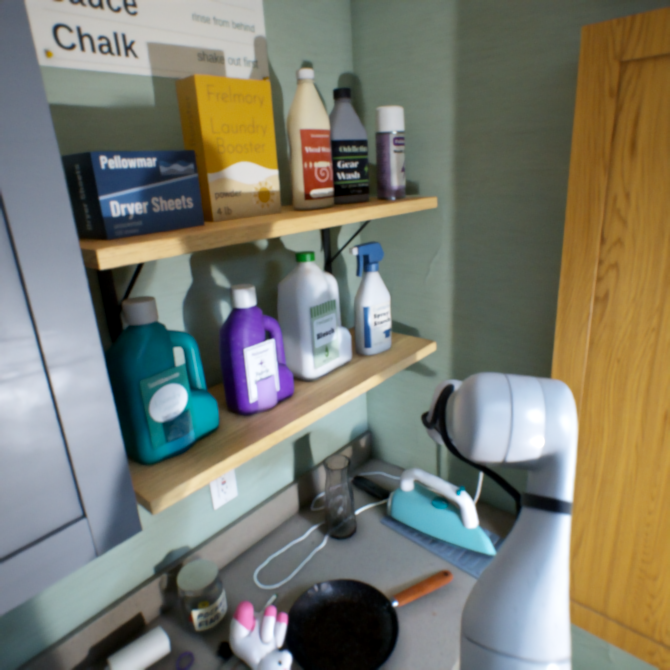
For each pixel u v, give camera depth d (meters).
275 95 1.054
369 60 1.185
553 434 0.432
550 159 0.977
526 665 0.386
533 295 1.077
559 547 0.414
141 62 0.827
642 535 0.923
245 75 0.987
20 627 0.834
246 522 1.182
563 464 0.429
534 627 0.393
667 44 0.699
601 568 0.998
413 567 1.115
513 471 1.234
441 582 1.033
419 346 1.215
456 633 0.950
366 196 1.082
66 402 0.528
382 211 0.983
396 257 1.294
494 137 1.038
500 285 1.122
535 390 0.449
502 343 1.158
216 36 0.924
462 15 1.012
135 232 0.688
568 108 0.931
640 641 0.976
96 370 0.547
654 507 0.894
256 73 1.006
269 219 0.811
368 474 1.464
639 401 0.862
